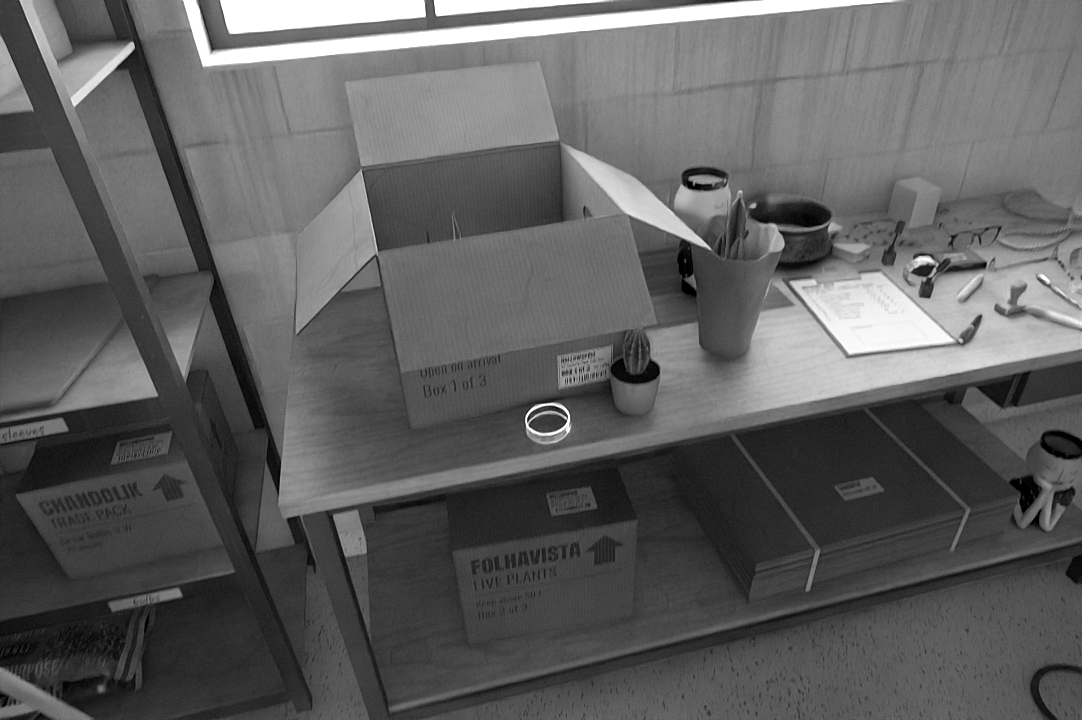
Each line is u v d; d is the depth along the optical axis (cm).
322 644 189.0
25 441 118.2
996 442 214.1
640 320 108.9
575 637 167.3
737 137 168.2
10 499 163.5
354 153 150.0
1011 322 143.8
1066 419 247.7
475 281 106.6
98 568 144.2
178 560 147.1
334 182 152.3
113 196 143.7
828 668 177.6
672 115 161.5
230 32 145.3
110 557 143.4
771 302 153.6
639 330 118.9
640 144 163.5
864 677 175.4
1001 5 165.5
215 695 167.9
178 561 146.9
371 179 136.4
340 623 134.2
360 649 139.6
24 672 159.0
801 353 138.3
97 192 99.9
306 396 133.8
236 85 137.9
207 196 147.8
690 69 156.8
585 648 164.9
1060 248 167.8
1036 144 189.1
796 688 173.8
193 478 138.6
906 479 183.2
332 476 116.2
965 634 183.5
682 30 151.8
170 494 139.1
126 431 143.7
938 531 175.9
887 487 181.3
